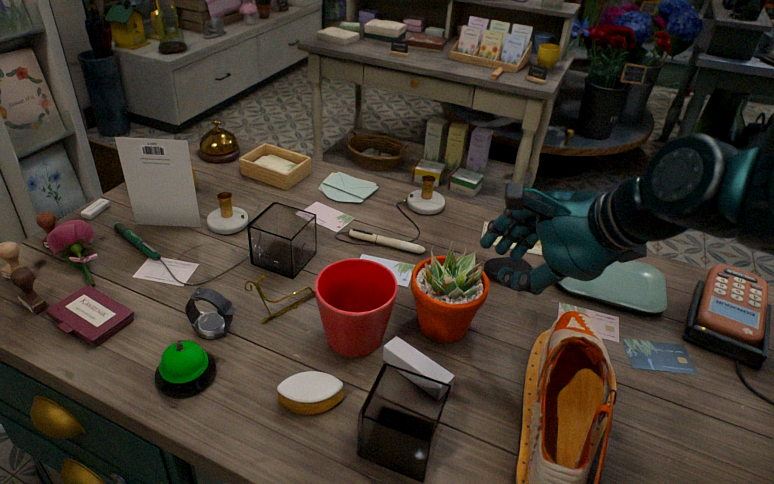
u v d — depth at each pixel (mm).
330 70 2336
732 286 815
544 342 736
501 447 626
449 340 751
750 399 694
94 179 1229
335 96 3870
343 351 721
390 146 2682
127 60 3154
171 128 3280
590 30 2566
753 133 2883
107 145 3148
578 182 2999
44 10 1016
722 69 2449
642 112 2922
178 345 661
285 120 3515
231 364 711
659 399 689
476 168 2540
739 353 733
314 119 2496
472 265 744
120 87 3160
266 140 3276
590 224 526
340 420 648
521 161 2147
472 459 613
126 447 715
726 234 446
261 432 631
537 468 536
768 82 2451
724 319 756
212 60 3346
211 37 3382
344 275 749
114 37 3169
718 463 619
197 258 885
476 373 713
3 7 921
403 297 827
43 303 770
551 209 545
